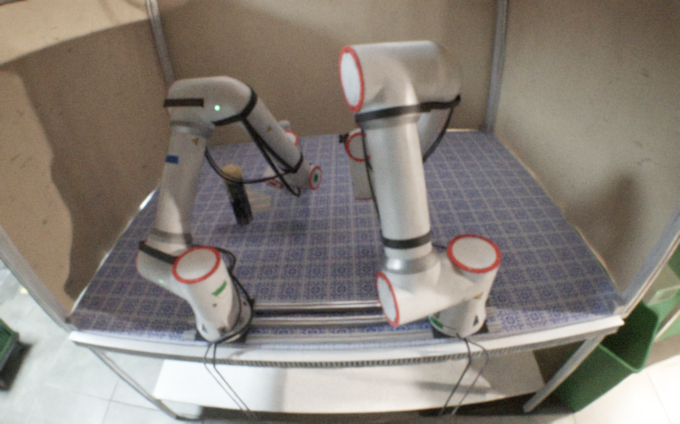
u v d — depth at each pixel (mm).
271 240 1085
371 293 874
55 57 774
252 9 1330
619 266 756
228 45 1441
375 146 543
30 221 729
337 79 1555
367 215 1150
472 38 1381
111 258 1069
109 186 1120
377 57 474
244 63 1500
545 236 977
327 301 865
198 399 1217
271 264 994
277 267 982
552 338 687
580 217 957
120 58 1130
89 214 997
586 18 747
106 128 1088
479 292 630
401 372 1272
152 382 1495
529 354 1240
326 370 1313
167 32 1378
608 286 772
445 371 1249
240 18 1355
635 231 688
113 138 1138
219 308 701
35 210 747
